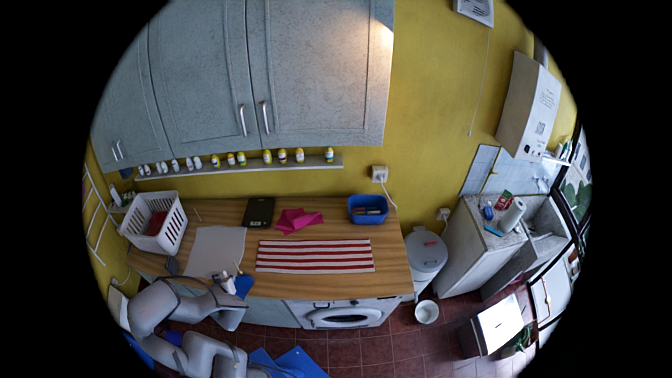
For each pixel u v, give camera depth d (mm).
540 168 1189
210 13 356
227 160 1104
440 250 1350
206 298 503
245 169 1045
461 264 1326
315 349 1402
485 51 684
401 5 594
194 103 561
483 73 774
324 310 1056
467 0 495
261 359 637
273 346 1393
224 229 1131
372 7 403
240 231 1127
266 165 1064
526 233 1131
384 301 1037
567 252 956
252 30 432
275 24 430
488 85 816
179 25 346
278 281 936
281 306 1040
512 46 607
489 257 1124
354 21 438
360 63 529
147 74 427
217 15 369
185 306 433
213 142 675
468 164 1186
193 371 290
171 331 1267
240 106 578
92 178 850
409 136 1059
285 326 1441
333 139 703
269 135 679
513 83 738
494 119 954
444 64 777
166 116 568
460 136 1049
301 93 588
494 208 1263
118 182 1120
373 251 1060
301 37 467
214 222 1163
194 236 1081
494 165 1142
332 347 1419
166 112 557
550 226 1308
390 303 1075
